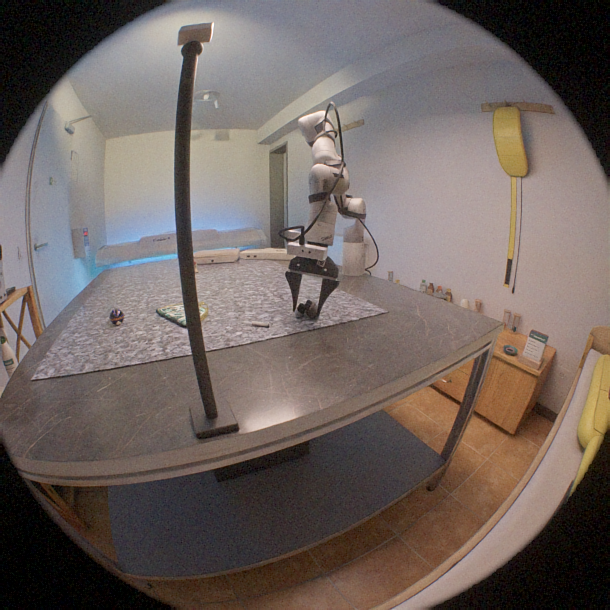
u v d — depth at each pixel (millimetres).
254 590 521
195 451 315
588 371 623
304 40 1447
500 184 1284
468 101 1255
